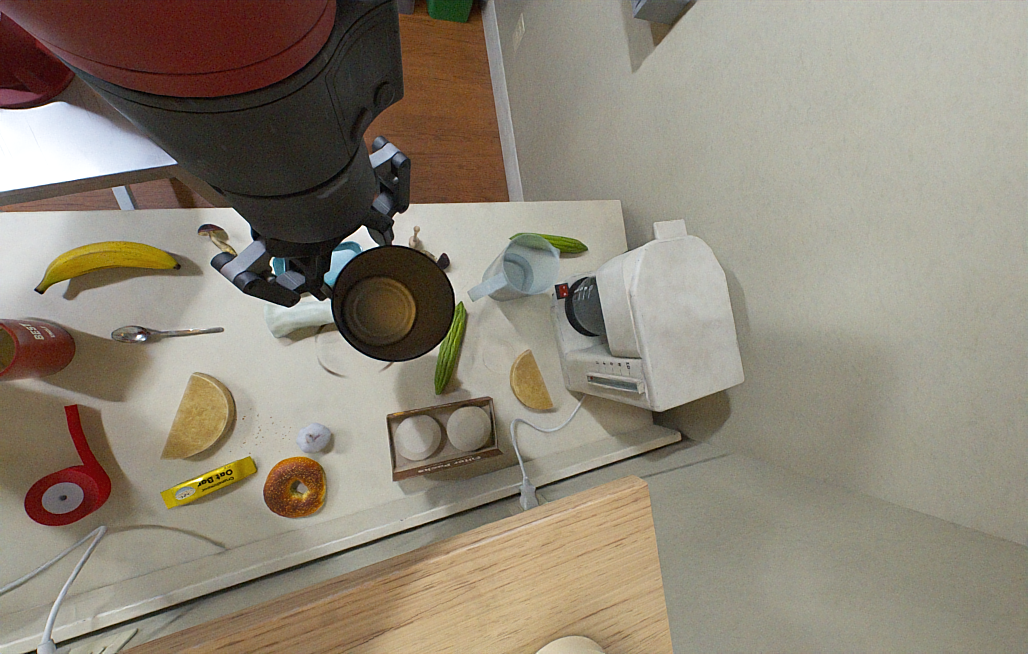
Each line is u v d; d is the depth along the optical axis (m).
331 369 0.668
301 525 0.639
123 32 0.083
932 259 0.447
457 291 0.757
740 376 0.595
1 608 0.509
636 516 0.253
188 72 0.095
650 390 0.538
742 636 0.352
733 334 0.595
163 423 0.580
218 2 0.085
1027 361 0.390
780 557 0.447
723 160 0.691
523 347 0.802
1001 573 0.379
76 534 0.539
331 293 0.299
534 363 0.778
